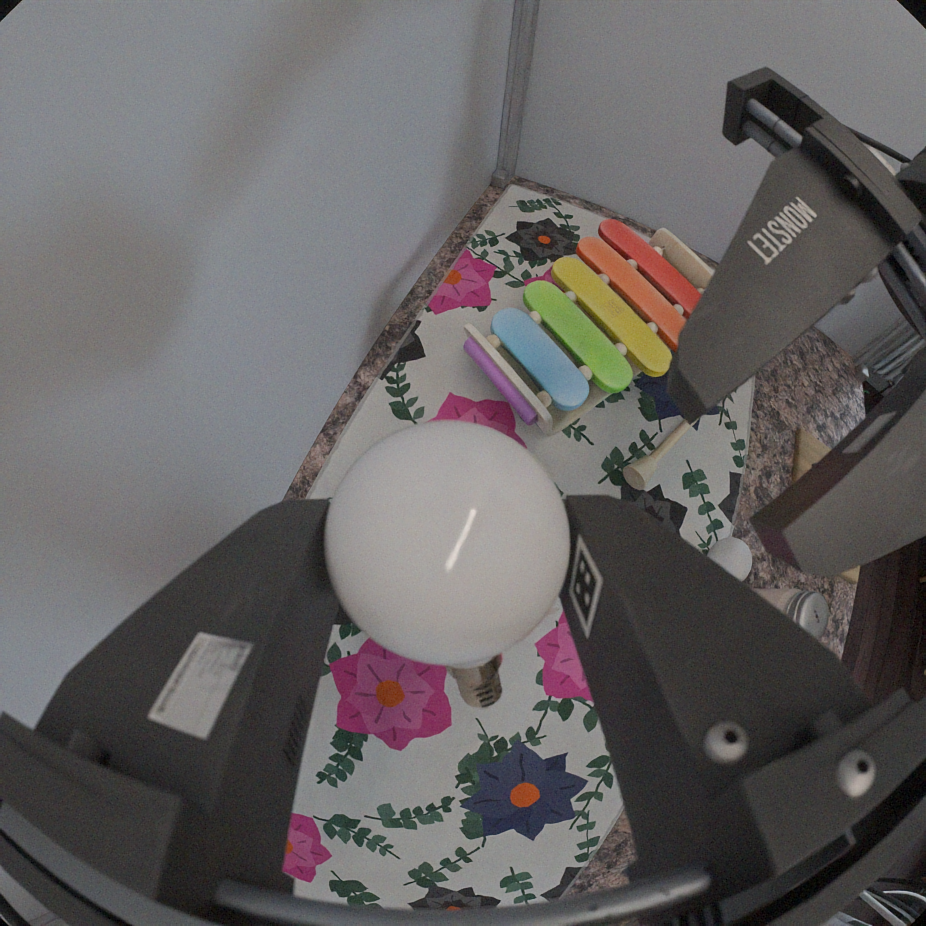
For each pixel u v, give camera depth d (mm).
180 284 147
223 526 264
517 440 362
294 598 66
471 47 233
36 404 97
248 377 230
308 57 125
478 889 239
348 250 266
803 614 215
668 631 55
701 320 70
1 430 83
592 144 385
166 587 61
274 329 233
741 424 376
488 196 460
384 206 278
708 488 354
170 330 155
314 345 287
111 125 70
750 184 323
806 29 108
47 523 116
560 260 352
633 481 343
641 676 52
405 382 375
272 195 171
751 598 60
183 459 200
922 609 1023
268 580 66
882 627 1014
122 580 174
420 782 275
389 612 69
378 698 296
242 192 151
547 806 269
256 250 183
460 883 242
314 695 70
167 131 93
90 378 120
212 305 174
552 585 75
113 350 127
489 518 68
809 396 394
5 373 78
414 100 224
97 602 157
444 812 266
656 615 58
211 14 65
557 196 467
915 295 57
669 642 53
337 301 288
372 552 68
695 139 312
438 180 334
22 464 97
